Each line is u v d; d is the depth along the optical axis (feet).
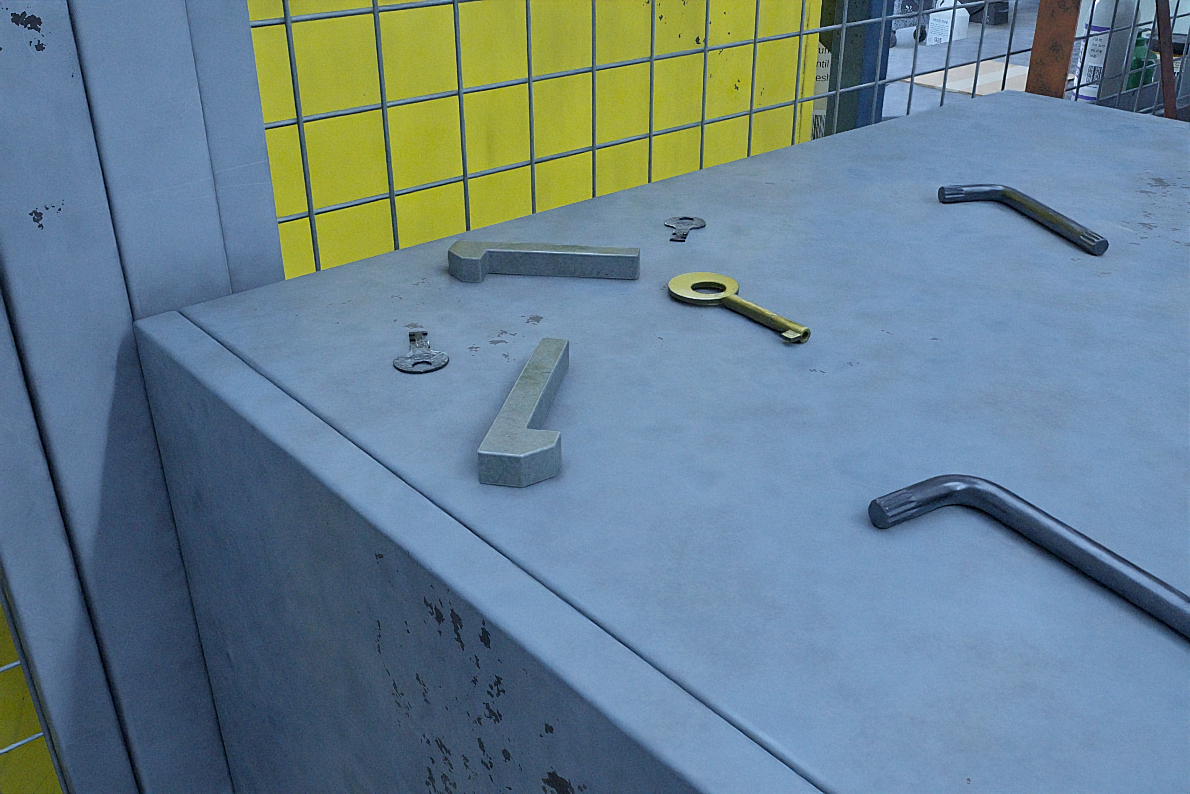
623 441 1.317
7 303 1.589
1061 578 1.073
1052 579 1.072
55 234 1.565
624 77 2.935
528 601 1.045
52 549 1.758
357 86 2.426
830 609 1.033
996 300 1.704
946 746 0.877
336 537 1.266
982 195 2.142
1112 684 0.939
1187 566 1.089
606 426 1.350
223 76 1.676
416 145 2.581
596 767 0.958
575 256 1.777
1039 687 0.937
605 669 0.961
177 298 1.721
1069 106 2.906
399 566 1.152
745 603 1.042
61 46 1.483
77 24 1.489
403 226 2.636
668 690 0.937
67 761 1.913
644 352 1.539
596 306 1.686
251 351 1.546
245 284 1.823
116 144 1.577
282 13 2.255
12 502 1.688
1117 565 1.040
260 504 1.440
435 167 2.638
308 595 1.405
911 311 1.666
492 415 1.376
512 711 1.052
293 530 1.372
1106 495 1.206
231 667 1.820
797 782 0.845
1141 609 1.029
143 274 1.671
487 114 2.684
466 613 1.063
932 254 1.888
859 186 2.245
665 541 1.132
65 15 1.474
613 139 2.987
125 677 1.897
